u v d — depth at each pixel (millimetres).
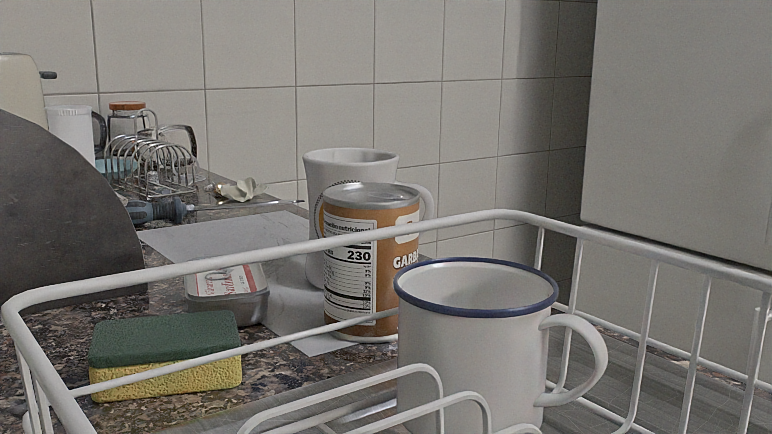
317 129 1626
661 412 478
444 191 1886
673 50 1556
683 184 1579
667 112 1587
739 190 1481
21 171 585
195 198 1037
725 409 470
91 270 633
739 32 1438
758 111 1429
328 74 1613
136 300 647
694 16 1508
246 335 578
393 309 436
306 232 870
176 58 1409
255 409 458
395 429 453
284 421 447
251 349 382
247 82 1505
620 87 1673
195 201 1019
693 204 1566
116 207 635
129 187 1101
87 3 1296
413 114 1775
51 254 611
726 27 1458
